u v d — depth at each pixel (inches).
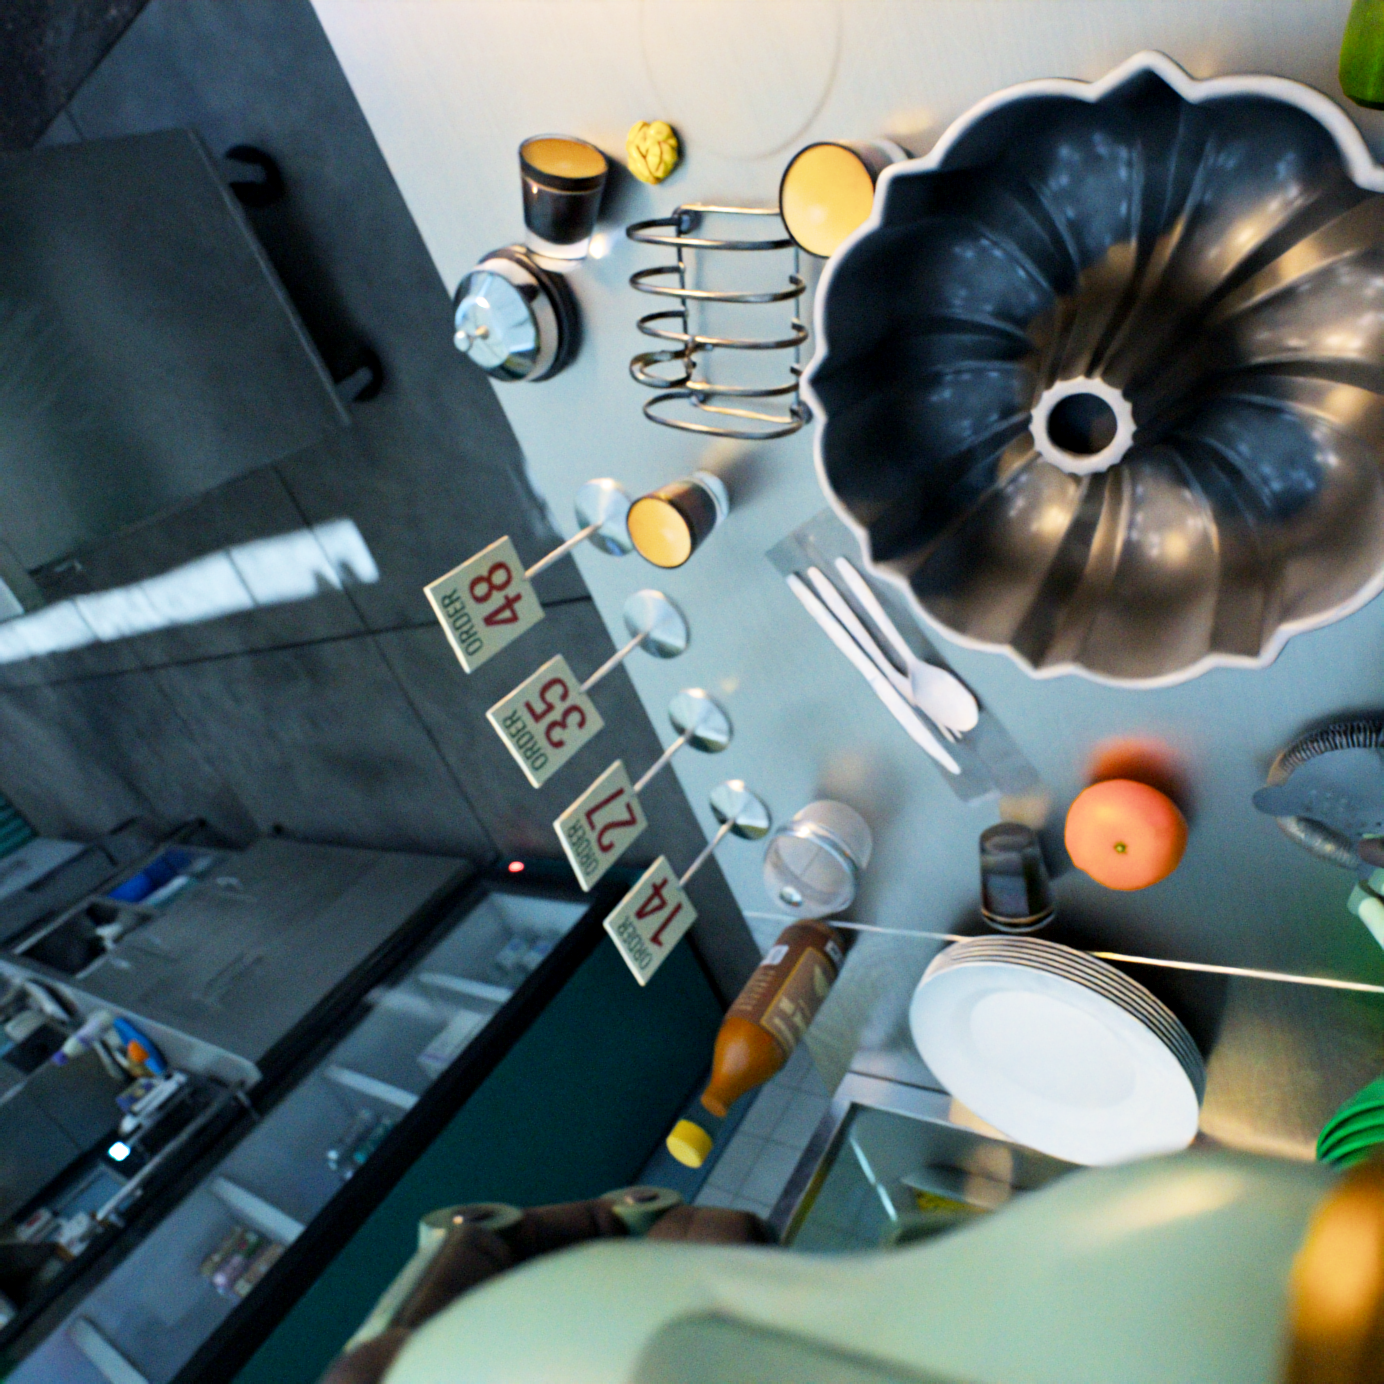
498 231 24.84
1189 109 15.49
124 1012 109.32
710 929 99.24
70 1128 126.86
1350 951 23.06
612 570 29.36
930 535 20.44
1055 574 20.47
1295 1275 2.29
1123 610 19.48
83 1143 127.89
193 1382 61.94
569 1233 5.17
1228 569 18.54
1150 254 17.08
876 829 29.37
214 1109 83.26
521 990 85.07
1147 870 22.63
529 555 82.82
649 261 23.01
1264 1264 2.32
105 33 76.00
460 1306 3.40
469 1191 78.41
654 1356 2.78
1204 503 18.96
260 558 106.90
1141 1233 2.49
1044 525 20.89
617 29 20.43
